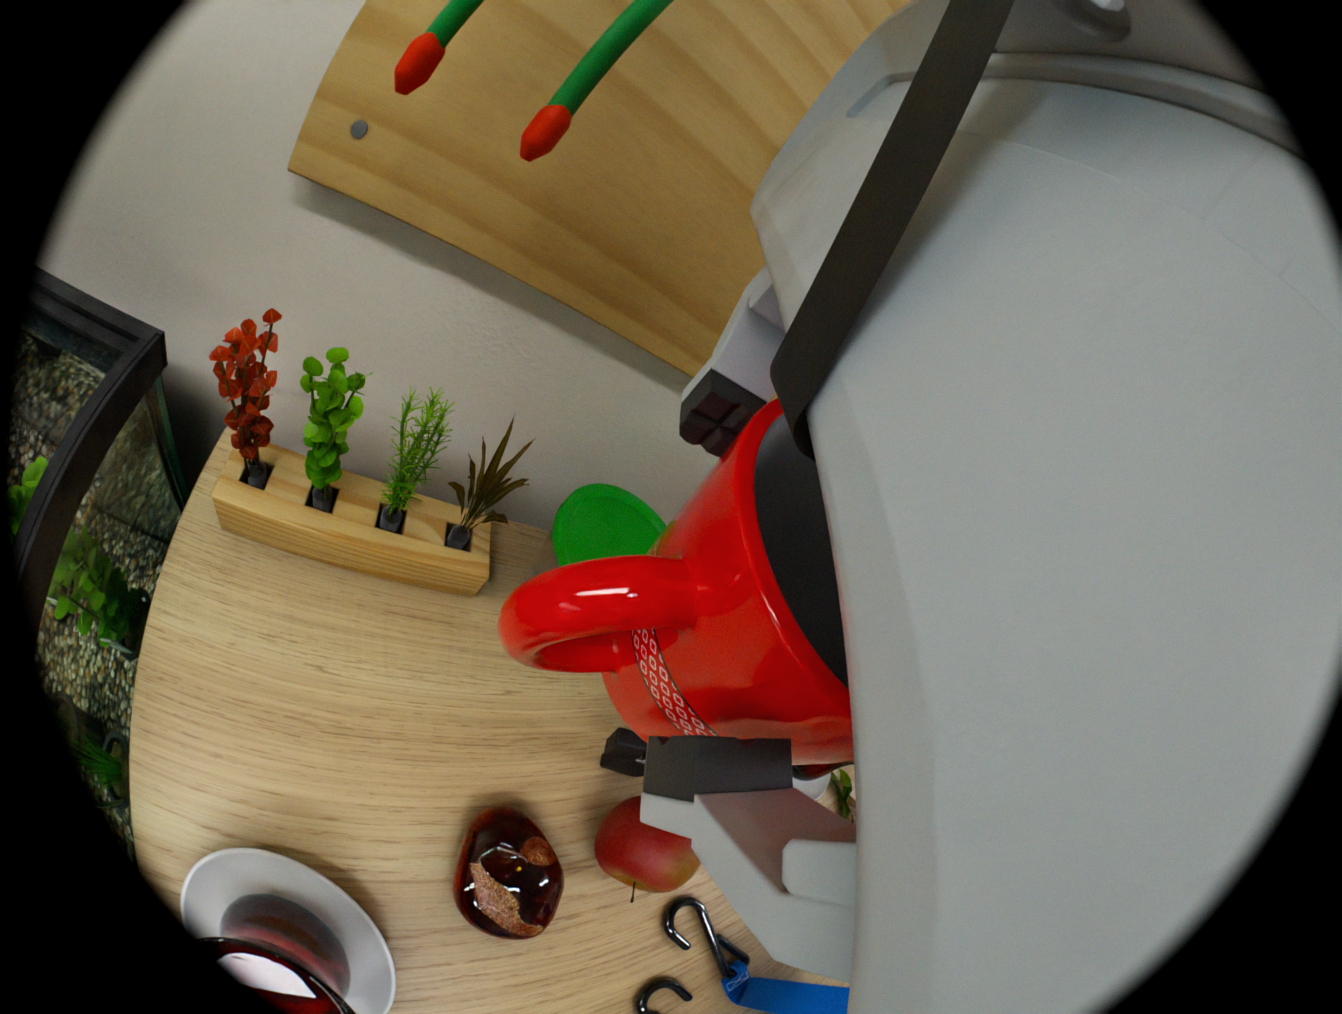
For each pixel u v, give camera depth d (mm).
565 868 145
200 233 78
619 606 57
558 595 58
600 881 150
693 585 64
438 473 261
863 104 66
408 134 98
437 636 194
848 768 357
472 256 161
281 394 168
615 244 164
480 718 181
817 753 56
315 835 75
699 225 166
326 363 169
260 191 87
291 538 141
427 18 64
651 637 81
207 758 55
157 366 70
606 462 300
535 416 249
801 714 50
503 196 133
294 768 89
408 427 224
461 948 76
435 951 67
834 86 72
